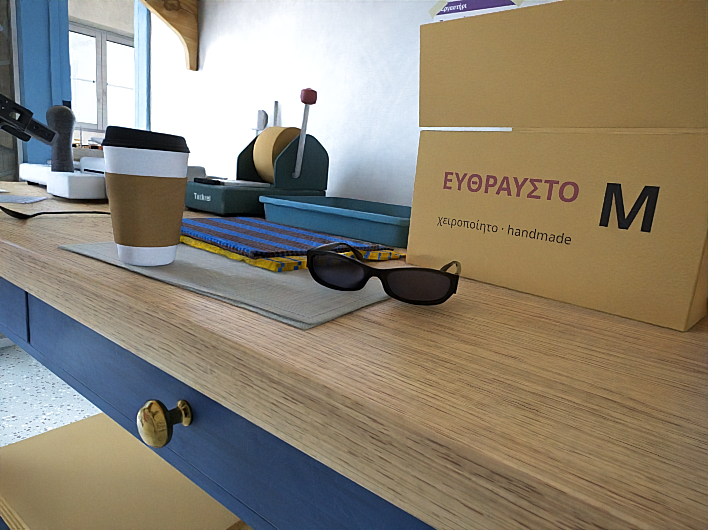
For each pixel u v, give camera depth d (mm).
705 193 336
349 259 360
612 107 366
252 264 434
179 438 372
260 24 1106
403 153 908
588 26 364
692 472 172
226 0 1170
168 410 353
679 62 331
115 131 365
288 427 234
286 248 474
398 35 889
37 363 1999
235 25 1159
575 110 385
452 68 451
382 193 947
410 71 881
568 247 403
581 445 184
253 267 431
